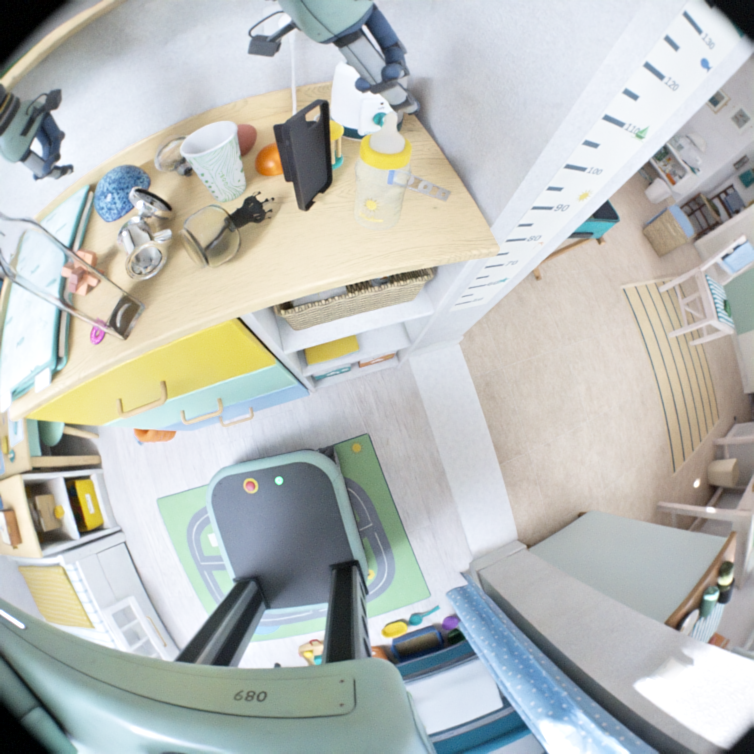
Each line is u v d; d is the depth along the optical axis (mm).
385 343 890
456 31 223
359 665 131
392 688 110
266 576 794
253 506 833
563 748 172
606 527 951
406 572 1090
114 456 1009
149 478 1024
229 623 519
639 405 1377
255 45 111
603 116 182
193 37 159
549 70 166
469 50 236
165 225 327
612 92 143
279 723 77
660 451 1352
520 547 1086
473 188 420
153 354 333
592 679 321
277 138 274
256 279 328
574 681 387
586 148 242
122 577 787
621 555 729
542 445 1257
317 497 863
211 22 146
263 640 947
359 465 1149
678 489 1334
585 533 997
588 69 126
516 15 131
